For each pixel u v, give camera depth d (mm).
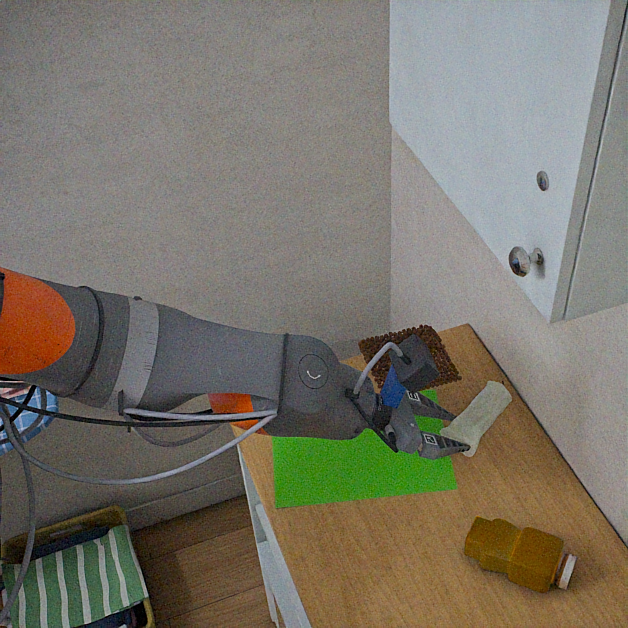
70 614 2070
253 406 1077
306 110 1751
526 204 955
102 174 1666
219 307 2009
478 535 1364
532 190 933
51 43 1466
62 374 945
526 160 926
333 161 1862
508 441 1565
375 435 1567
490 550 1347
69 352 937
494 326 1666
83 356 949
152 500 2379
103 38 1495
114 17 1479
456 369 1536
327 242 2008
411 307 2087
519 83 893
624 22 742
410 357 1160
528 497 1483
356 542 1417
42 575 2142
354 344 2053
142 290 1888
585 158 832
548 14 809
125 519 2250
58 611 2076
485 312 1686
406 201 1910
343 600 1346
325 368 1077
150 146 1667
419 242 1909
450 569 1386
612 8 726
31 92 1508
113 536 2187
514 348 1611
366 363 1689
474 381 1662
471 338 1741
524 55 869
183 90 1617
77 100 1550
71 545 2206
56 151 1598
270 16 1589
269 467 1515
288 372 1045
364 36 1692
